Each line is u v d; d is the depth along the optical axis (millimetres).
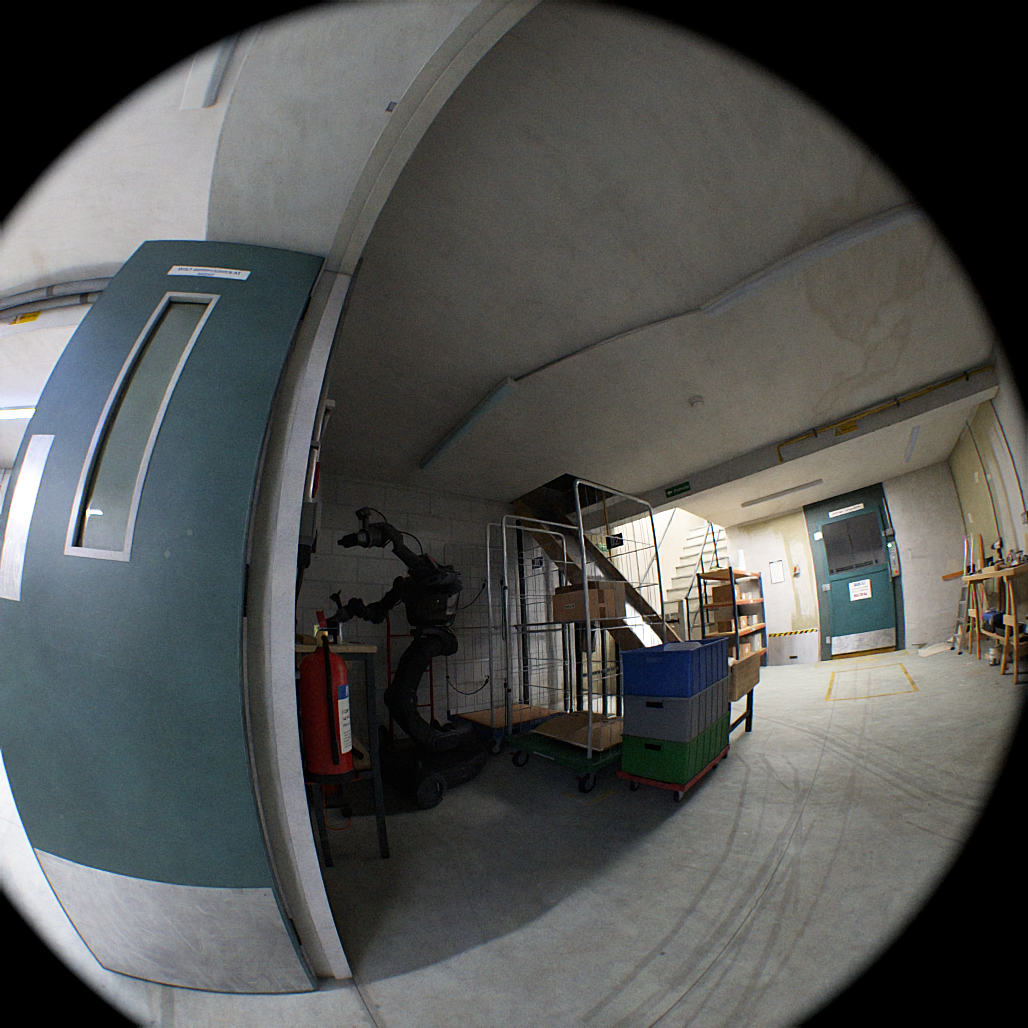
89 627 354
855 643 2726
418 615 1998
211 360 539
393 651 2917
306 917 439
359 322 1351
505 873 951
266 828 502
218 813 405
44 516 314
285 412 667
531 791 1688
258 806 478
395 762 1753
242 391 573
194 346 518
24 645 253
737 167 402
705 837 902
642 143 460
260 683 553
